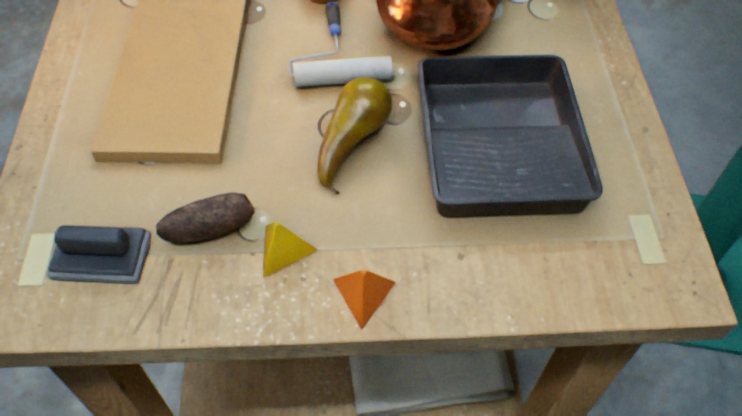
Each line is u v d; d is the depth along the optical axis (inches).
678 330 26.14
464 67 32.16
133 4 36.00
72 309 25.90
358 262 27.30
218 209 26.75
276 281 26.75
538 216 28.67
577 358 32.98
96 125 31.14
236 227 27.37
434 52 34.25
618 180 29.83
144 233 27.20
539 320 25.98
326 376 51.07
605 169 30.17
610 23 35.81
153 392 37.73
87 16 35.41
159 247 27.50
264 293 26.44
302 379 50.91
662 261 27.50
